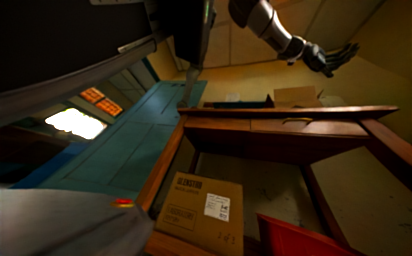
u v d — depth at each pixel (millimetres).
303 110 476
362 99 1063
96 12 294
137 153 977
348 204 639
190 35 584
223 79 1840
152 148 992
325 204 584
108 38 324
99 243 110
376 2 1429
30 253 99
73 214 166
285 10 1494
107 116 3240
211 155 959
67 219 151
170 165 883
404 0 1276
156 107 1406
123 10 349
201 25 545
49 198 232
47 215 160
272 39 451
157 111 1335
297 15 1514
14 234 122
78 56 278
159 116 1267
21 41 220
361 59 1437
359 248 556
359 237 573
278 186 727
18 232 125
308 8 1467
